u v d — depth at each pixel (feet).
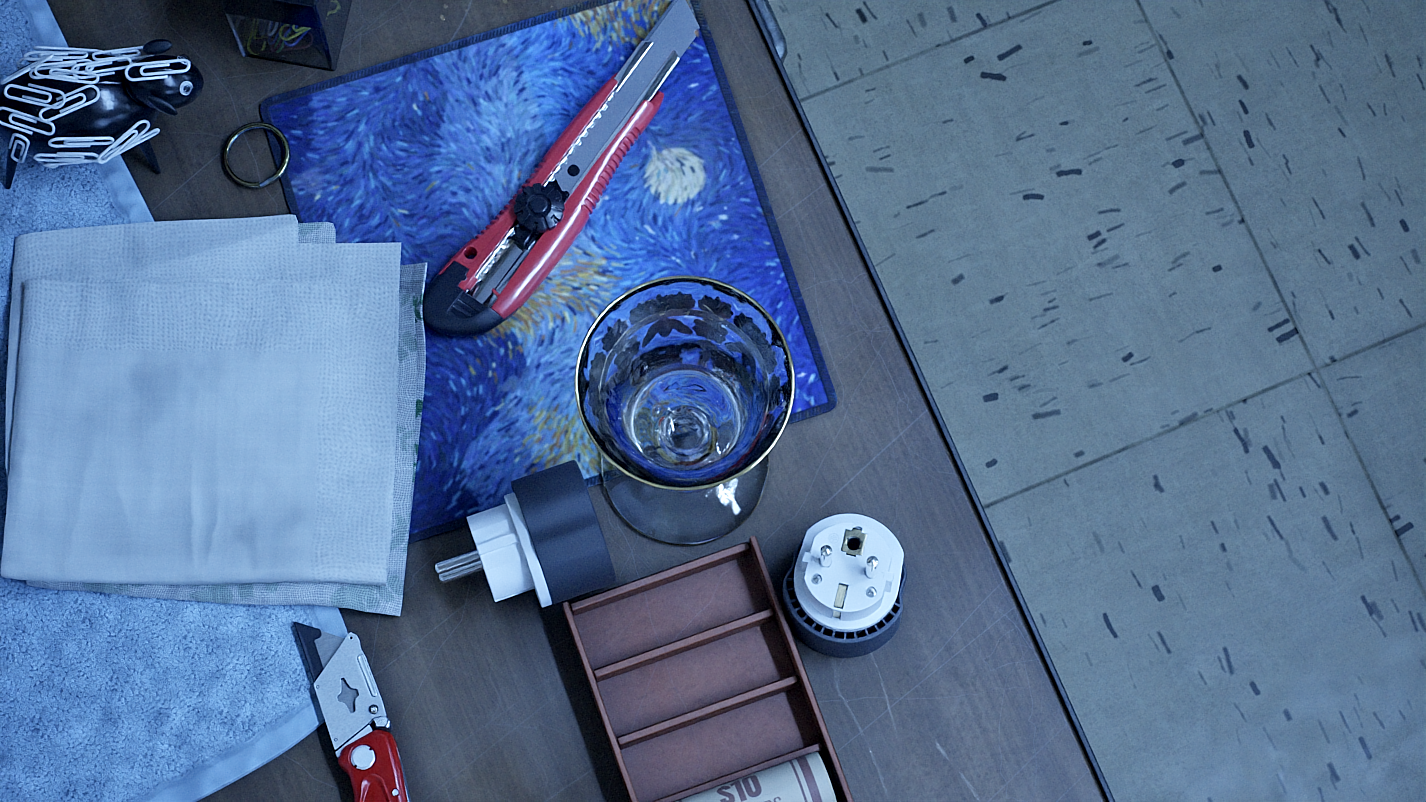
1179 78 7.535
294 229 4.848
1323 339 7.361
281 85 4.926
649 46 4.900
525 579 4.602
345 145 4.893
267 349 4.775
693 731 4.642
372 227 4.857
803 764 4.554
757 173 4.880
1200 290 7.394
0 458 4.753
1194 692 7.141
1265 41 7.560
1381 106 7.515
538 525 4.573
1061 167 7.475
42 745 4.636
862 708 4.664
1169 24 7.571
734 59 4.936
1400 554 7.225
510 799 4.629
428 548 4.729
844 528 4.565
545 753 4.647
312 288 4.805
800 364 4.798
